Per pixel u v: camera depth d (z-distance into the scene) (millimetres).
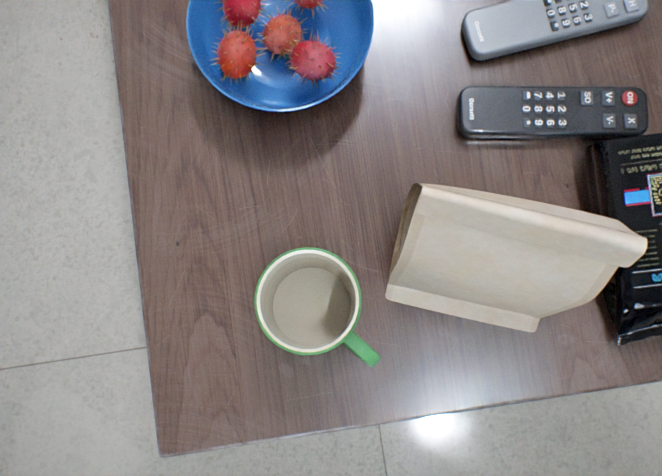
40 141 1149
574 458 1077
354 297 597
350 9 681
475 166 690
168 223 683
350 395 660
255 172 690
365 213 684
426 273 561
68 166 1143
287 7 703
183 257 679
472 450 1079
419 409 658
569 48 706
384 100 699
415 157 691
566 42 707
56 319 1109
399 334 668
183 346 667
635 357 664
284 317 664
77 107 1156
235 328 669
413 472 1075
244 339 668
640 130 674
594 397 1089
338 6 689
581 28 689
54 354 1102
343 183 688
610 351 665
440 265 538
